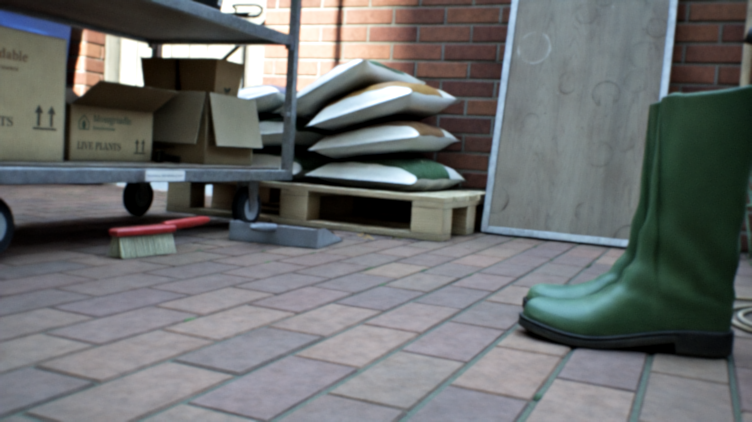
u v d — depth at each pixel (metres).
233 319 1.065
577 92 2.491
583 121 2.467
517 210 2.500
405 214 2.938
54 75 1.553
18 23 3.218
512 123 2.558
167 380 0.779
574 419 0.740
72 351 0.860
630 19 2.466
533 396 0.810
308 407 0.723
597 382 0.872
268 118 2.563
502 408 0.760
